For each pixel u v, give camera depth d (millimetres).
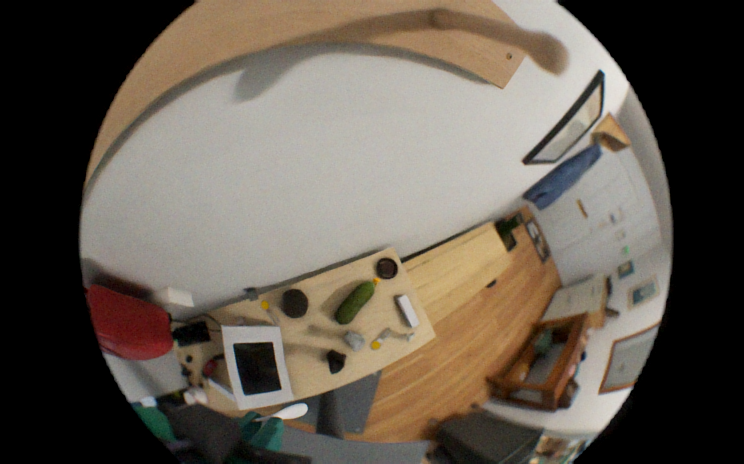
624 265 729
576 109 168
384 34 60
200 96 51
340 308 435
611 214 969
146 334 84
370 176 230
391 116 150
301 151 146
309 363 391
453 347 1314
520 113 193
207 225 153
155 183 68
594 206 1259
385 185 267
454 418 936
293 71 76
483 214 1022
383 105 134
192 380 238
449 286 1033
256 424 79
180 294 215
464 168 318
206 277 246
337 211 276
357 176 219
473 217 935
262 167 138
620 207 783
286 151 137
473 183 420
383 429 915
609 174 854
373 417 957
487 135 233
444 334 1348
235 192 143
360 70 95
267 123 103
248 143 108
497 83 113
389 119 153
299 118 114
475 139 234
